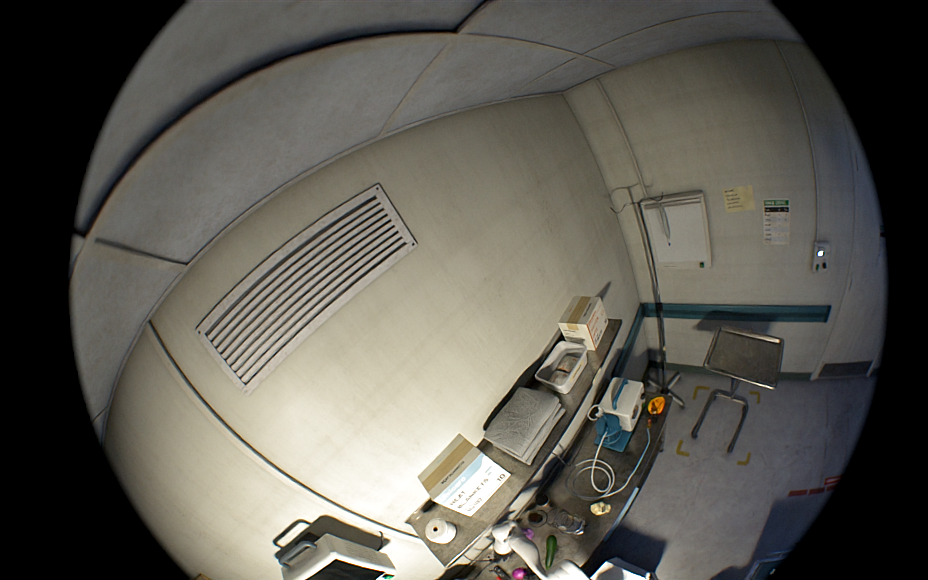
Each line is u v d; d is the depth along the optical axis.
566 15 0.284
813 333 0.618
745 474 0.720
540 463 0.667
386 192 0.625
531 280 0.969
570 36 0.400
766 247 0.828
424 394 0.693
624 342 1.618
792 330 0.805
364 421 0.579
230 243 0.383
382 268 0.613
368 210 0.595
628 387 1.120
